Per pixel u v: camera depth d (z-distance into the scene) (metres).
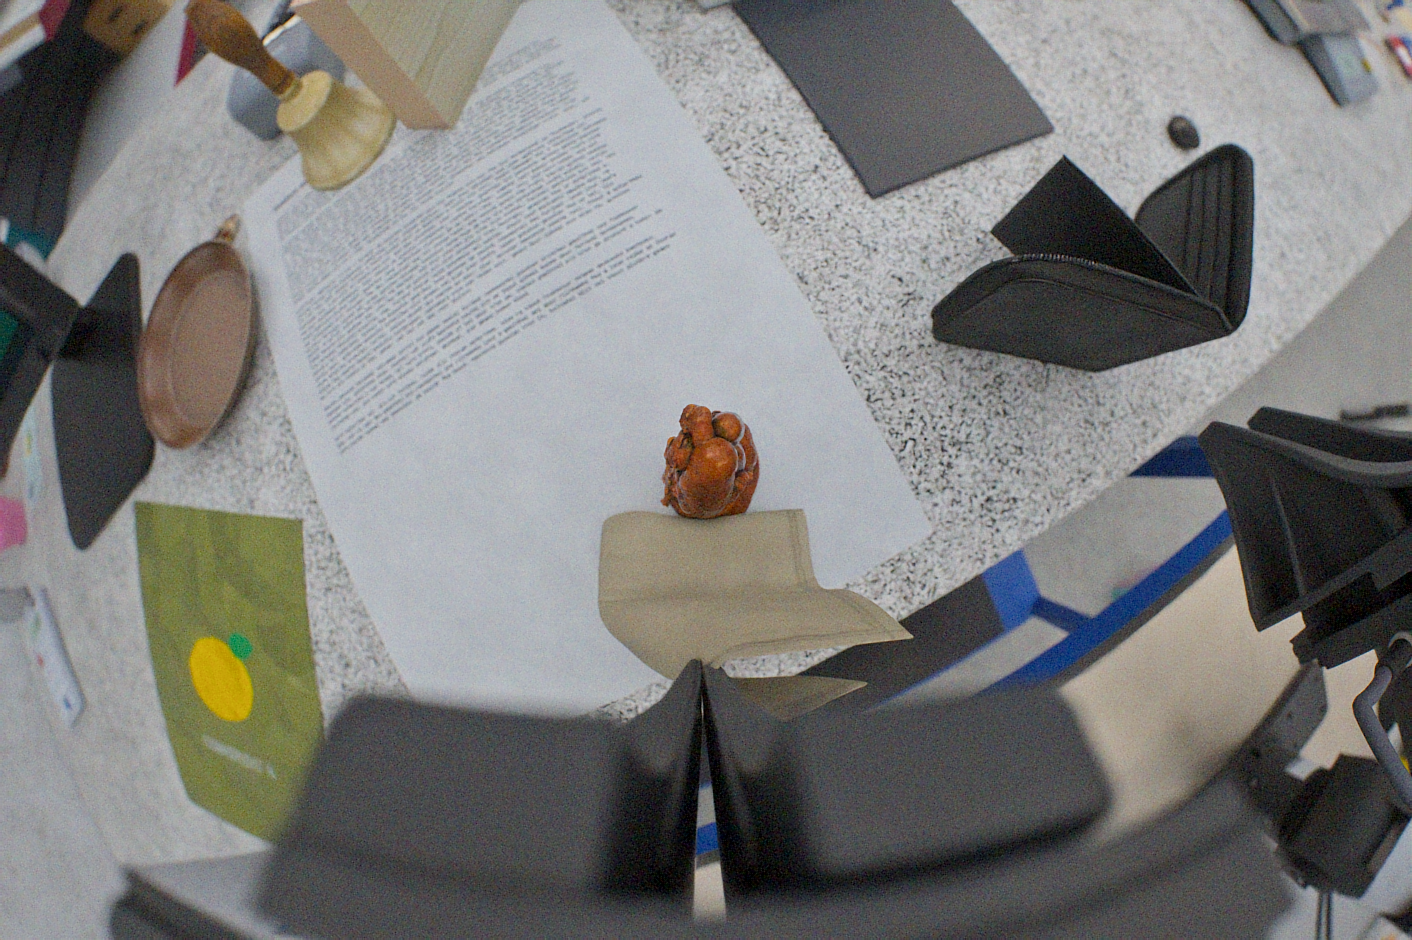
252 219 0.271
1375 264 1.183
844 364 0.264
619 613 0.205
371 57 0.194
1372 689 0.066
